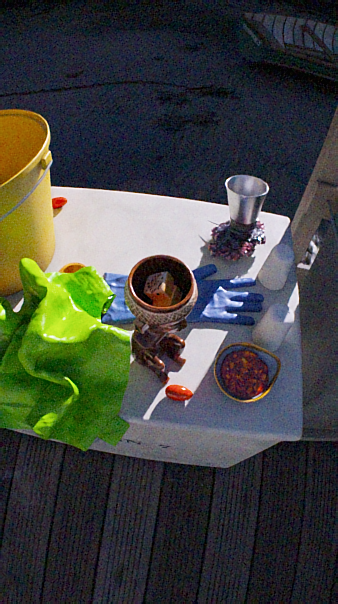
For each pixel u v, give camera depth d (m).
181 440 0.647
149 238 0.689
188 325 0.597
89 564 0.793
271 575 0.785
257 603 0.735
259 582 0.774
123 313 0.592
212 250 0.649
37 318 0.439
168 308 0.380
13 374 0.524
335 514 0.880
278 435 0.508
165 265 0.431
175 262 0.416
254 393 0.518
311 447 0.999
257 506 0.904
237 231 0.673
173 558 0.818
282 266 0.589
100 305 0.559
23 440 0.970
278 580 0.775
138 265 0.407
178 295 0.424
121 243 0.679
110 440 0.503
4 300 0.506
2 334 0.502
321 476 0.949
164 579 0.782
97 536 0.841
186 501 0.910
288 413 0.525
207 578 0.786
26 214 0.483
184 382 0.546
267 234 0.714
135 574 0.787
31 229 0.518
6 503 0.864
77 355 0.481
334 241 0.712
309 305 0.849
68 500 0.890
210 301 0.616
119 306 0.601
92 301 0.559
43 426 0.442
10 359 0.477
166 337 0.532
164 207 0.735
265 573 0.790
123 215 0.718
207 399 0.533
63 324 0.487
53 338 0.437
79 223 0.702
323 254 0.778
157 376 0.549
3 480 0.898
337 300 0.674
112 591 0.752
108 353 0.494
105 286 0.574
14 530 0.821
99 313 0.558
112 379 0.506
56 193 0.748
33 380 0.523
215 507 0.903
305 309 0.877
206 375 0.553
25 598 0.705
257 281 0.650
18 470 0.920
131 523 0.869
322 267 0.779
